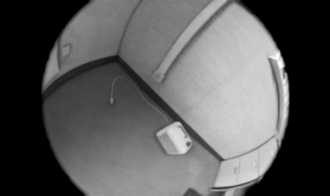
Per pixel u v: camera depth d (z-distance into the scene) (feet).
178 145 1.395
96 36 1.108
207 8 0.551
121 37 1.951
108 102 1.740
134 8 1.094
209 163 2.195
